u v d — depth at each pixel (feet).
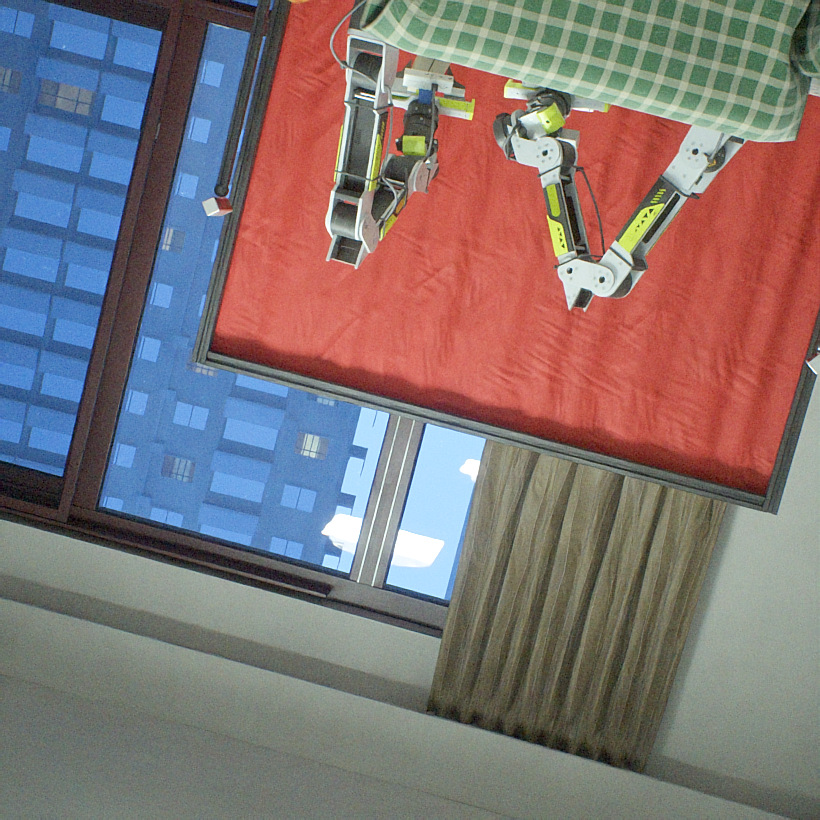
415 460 16.535
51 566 16.751
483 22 7.114
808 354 12.475
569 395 12.812
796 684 16.073
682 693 16.200
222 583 16.581
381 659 16.487
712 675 16.151
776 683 16.093
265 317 12.994
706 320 12.671
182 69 16.365
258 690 16.010
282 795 15.076
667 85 7.313
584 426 12.835
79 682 16.192
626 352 12.749
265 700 16.013
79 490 16.914
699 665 16.155
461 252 12.771
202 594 16.615
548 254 12.728
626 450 12.810
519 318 12.783
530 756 15.791
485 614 16.071
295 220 12.871
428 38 7.108
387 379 12.951
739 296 12.619
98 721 15.712
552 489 15.886
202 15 16.291
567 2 7.152
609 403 12.809
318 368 12.999
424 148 11.690
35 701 15.824
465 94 12.692
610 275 10.721
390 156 11.686
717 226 12.599
